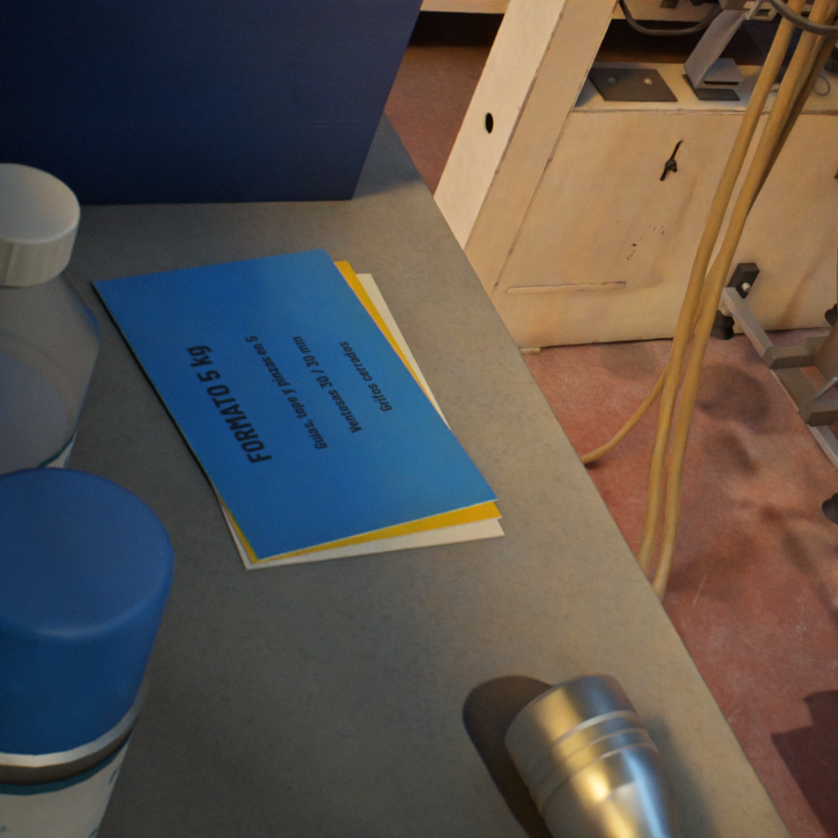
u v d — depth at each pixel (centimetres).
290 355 79.3
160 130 81.1
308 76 82.8
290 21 80.3
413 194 91.1
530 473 79.8
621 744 65.1
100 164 80.9
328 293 83.1
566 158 269.7
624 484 280.8
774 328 320.5
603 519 79.3
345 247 86.3
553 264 283.8
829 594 279.3
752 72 289.5
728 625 267.1
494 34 360.0
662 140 276.3
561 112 263.0
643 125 272.3
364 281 84.9
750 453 296.4
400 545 74.0
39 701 46.1
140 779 62.5
